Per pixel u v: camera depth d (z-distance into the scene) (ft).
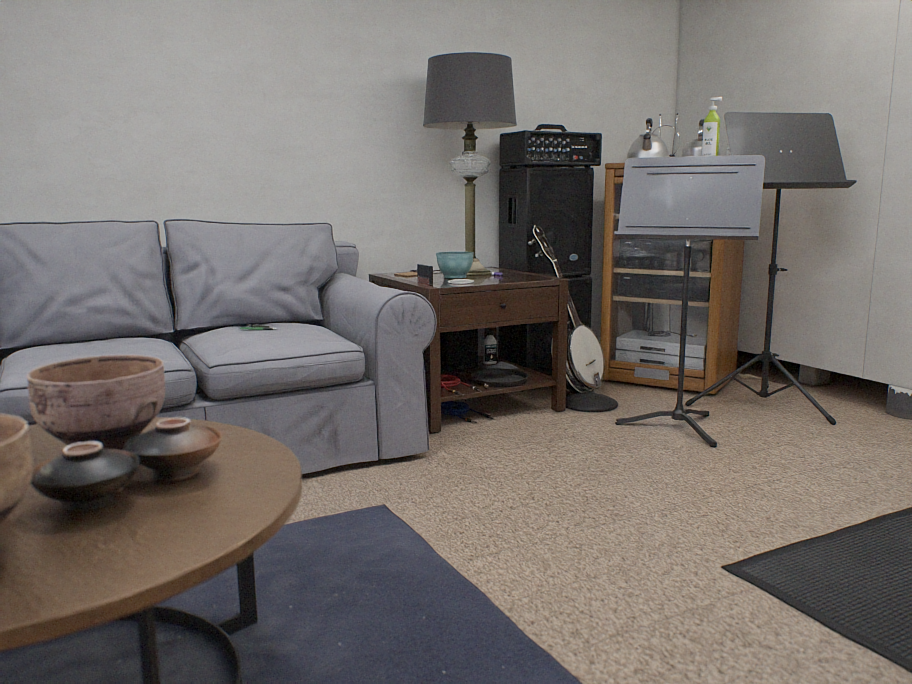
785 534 6.968
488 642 5.300
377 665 5.051
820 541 6.781
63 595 3.210
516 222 11.826
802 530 7.047
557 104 12.540
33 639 3.020
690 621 5.576
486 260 12.416
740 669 5.014
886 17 10.177
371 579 6.172
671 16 13.318
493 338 11.763
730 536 6.936
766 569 6.289
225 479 4.496
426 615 5.643
